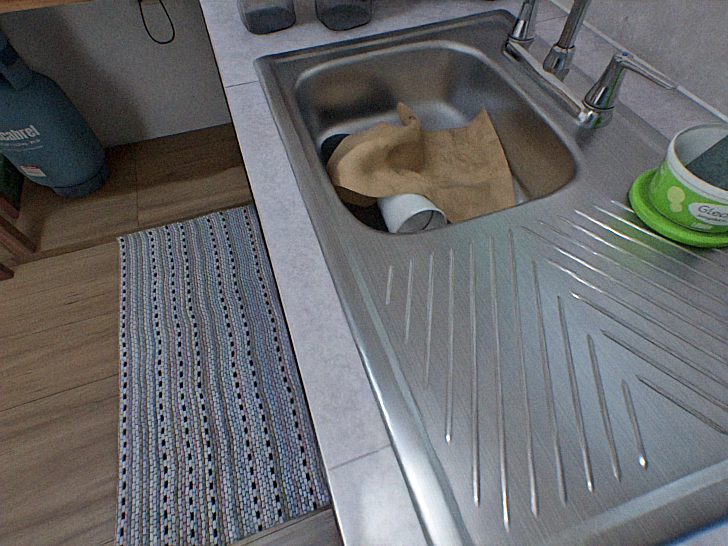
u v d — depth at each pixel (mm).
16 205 1659
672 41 602
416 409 345
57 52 1540
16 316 1420
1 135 1397
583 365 365
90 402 1242
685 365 365
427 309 400
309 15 774
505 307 401
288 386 1247
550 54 591
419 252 442
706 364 365
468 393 352
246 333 1353
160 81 1731
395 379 358
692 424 336
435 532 293
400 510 305
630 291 409
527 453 324
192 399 1230
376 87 732
